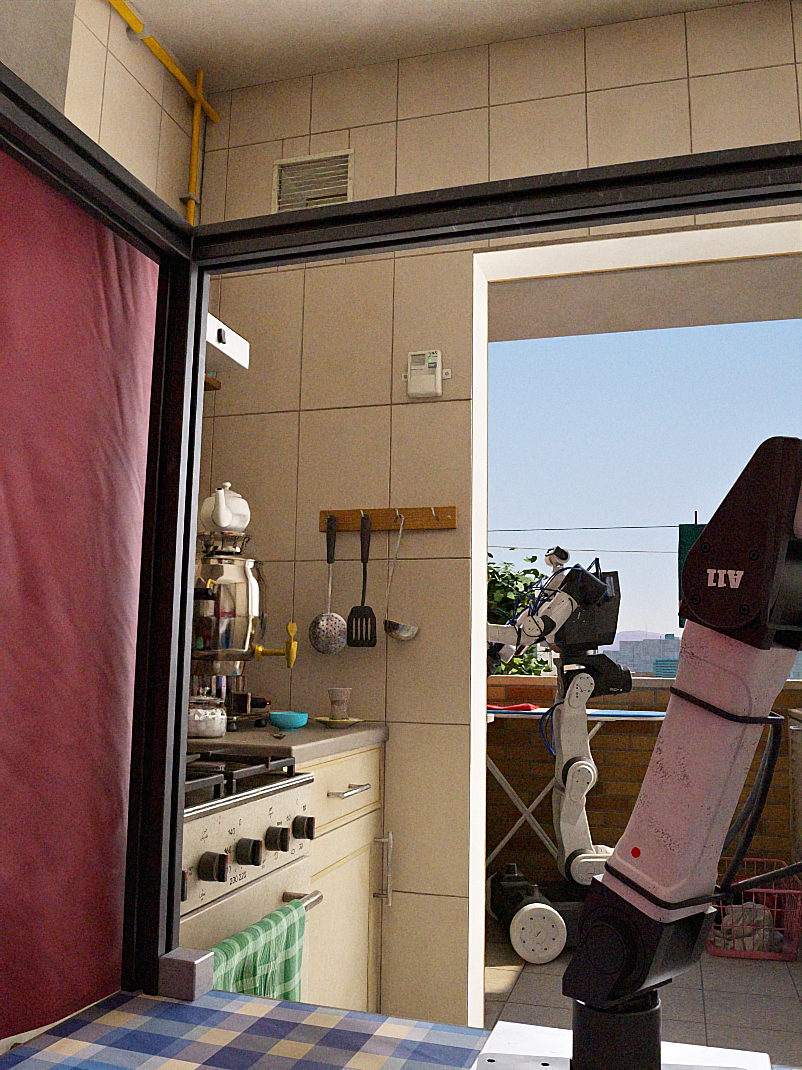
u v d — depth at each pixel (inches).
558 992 114.23
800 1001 111.09
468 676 86.12
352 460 92.56
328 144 98.57
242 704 78.46
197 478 37.10
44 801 30.53
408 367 90.96
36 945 29.93
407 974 83.83
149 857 33.90
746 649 22.16
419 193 34.22
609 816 158.74
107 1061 27.48
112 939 33.43
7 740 29.49
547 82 92.21
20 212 30.52
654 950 23.09
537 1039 28.70
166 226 35.93
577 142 90.38
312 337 95.80
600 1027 24.16
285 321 97.00
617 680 140.78
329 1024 30.93
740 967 123.92
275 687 91.54
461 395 90.18
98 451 34.04
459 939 82.94
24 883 29.74
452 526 87.89
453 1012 82.16
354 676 89.33
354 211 34.98
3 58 57.18
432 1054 28.64
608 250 90.69
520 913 126.26
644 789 24.29
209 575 79.03
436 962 83.24
